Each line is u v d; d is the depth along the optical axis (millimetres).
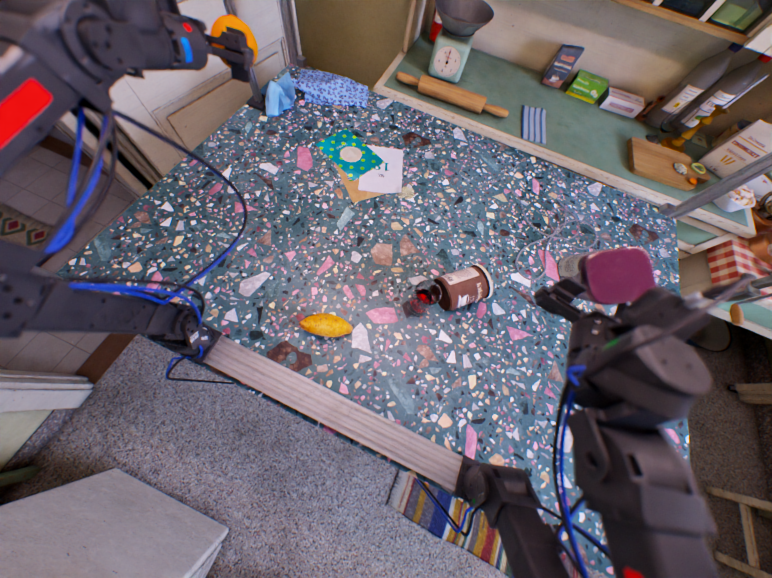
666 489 211
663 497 208
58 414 1155
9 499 1081
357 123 903
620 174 971
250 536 1115
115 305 329
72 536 738
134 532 839
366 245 717
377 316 642
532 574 305
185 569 798
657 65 1031
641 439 241
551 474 548
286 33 906
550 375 630
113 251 636
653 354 228
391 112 945
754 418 1552
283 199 748
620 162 998
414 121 939
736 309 938
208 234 680
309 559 1106
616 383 241
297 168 797
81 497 874
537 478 543
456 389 595
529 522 352
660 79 1059
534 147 982
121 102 855
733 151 960
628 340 240
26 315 232
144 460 1176
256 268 658
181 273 632
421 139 906
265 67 1213
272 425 1281
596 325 325
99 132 1231
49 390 1075
